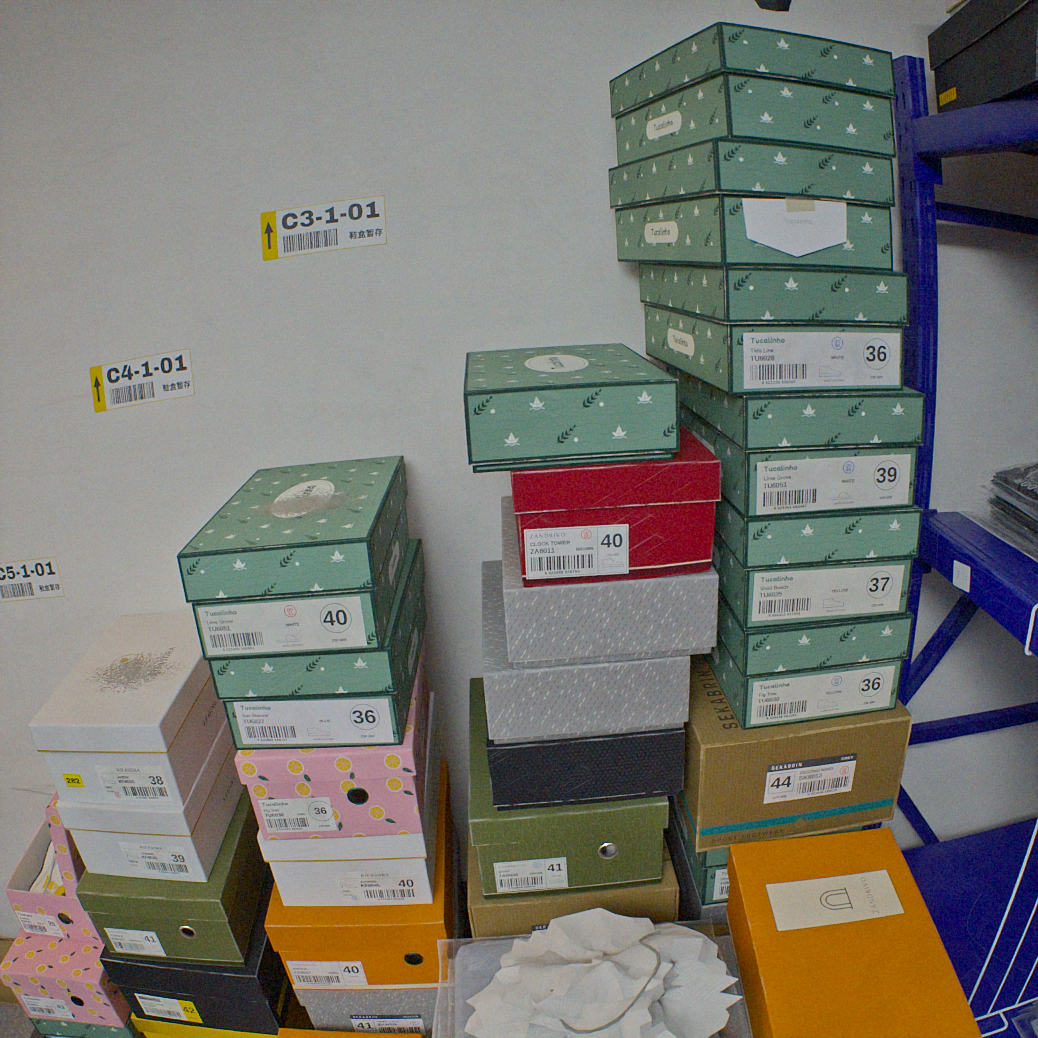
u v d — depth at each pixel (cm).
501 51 86.7
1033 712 122.0
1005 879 113.7
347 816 85.3
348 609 76.3
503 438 73.5
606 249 97.6
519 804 87.7
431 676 117.0
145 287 93.4
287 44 83.3
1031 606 75.8
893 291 70.7
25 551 104.5
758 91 62.0
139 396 98.6
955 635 112.9
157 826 85.9
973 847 122.4
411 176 92.1
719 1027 65.6
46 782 119.3
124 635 102.9
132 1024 99.9
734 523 81.5
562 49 87.2
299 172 90.4
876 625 83.0
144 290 93.5
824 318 70.8
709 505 77.4
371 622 77.1
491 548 110.8
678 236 75.8
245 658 78.2
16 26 77.8
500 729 84.1
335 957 90.5
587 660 82.5
